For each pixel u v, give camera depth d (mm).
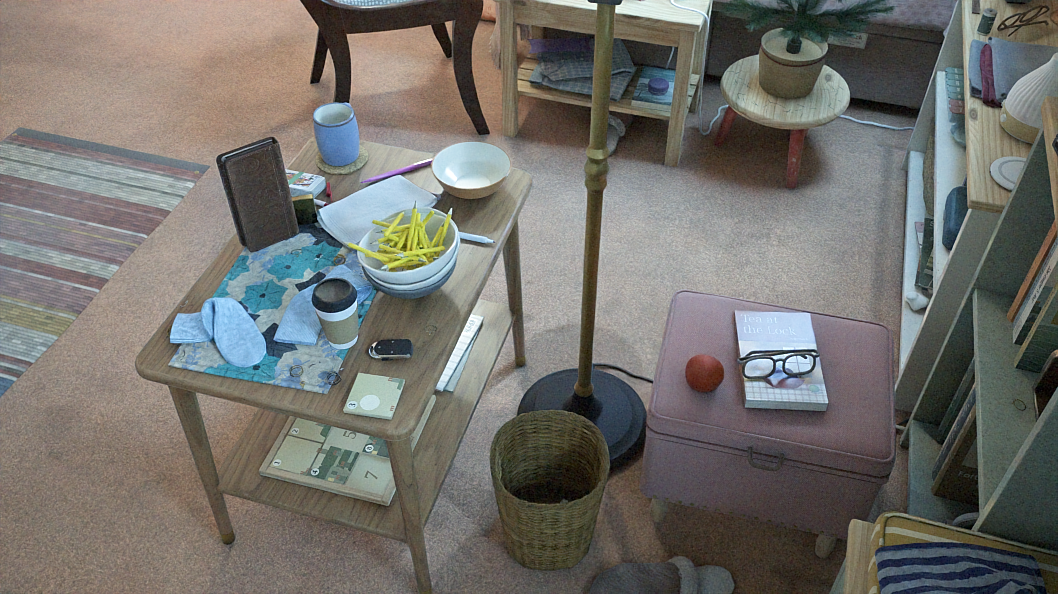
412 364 1416
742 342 1629
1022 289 1519
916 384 1944
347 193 1712
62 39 3138
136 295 2264
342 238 1612
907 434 1912
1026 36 2008
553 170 2614
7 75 2978
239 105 2852
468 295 1522
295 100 2870
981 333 1544
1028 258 1550
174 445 1947
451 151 1731
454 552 1768
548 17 2436
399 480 1456
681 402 1567
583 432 1704
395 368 1410
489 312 1971
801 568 1742
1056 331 1418
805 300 2245
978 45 1945
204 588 1717
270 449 1721
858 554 1302
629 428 1932
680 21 2312
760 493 1622
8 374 2081
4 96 2891
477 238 1608
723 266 2332
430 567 1746
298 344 1441
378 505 1635
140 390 2052
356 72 2984
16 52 3079
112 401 2031
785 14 2348
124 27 3195
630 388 2021
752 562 1751
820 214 2474
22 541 1787
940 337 1842
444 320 1482
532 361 2109
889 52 2669
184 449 1939
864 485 1537
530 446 1748
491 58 3043
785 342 1628
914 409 1875
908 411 2005
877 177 2587
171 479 1887
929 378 1799
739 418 1545
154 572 1740
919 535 1249
